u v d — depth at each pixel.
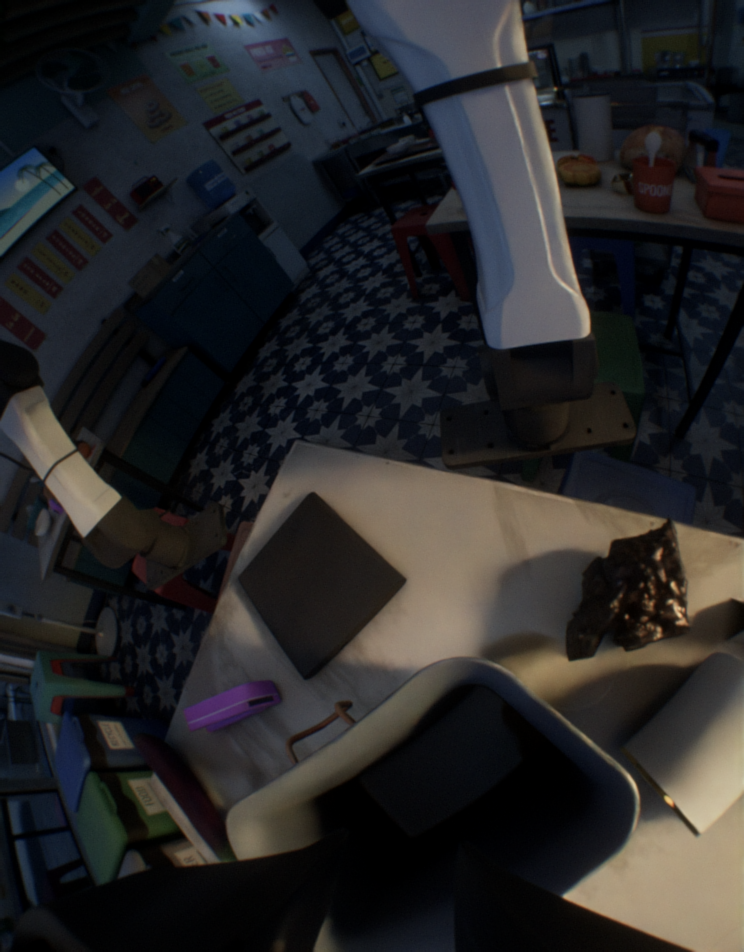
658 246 0.927
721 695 0.090
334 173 2.716
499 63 0.055
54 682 0.911
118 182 1.261
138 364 1.858
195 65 1.151
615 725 0.153
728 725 0.075
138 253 1.596
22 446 0.264
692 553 0.178
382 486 0.353
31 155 0.729
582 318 0.142
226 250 1.753
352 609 0.286
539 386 0.185
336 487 0.379
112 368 1.678
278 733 0.268
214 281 1.765
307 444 0.432
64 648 1.538
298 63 1.752
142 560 1.004
